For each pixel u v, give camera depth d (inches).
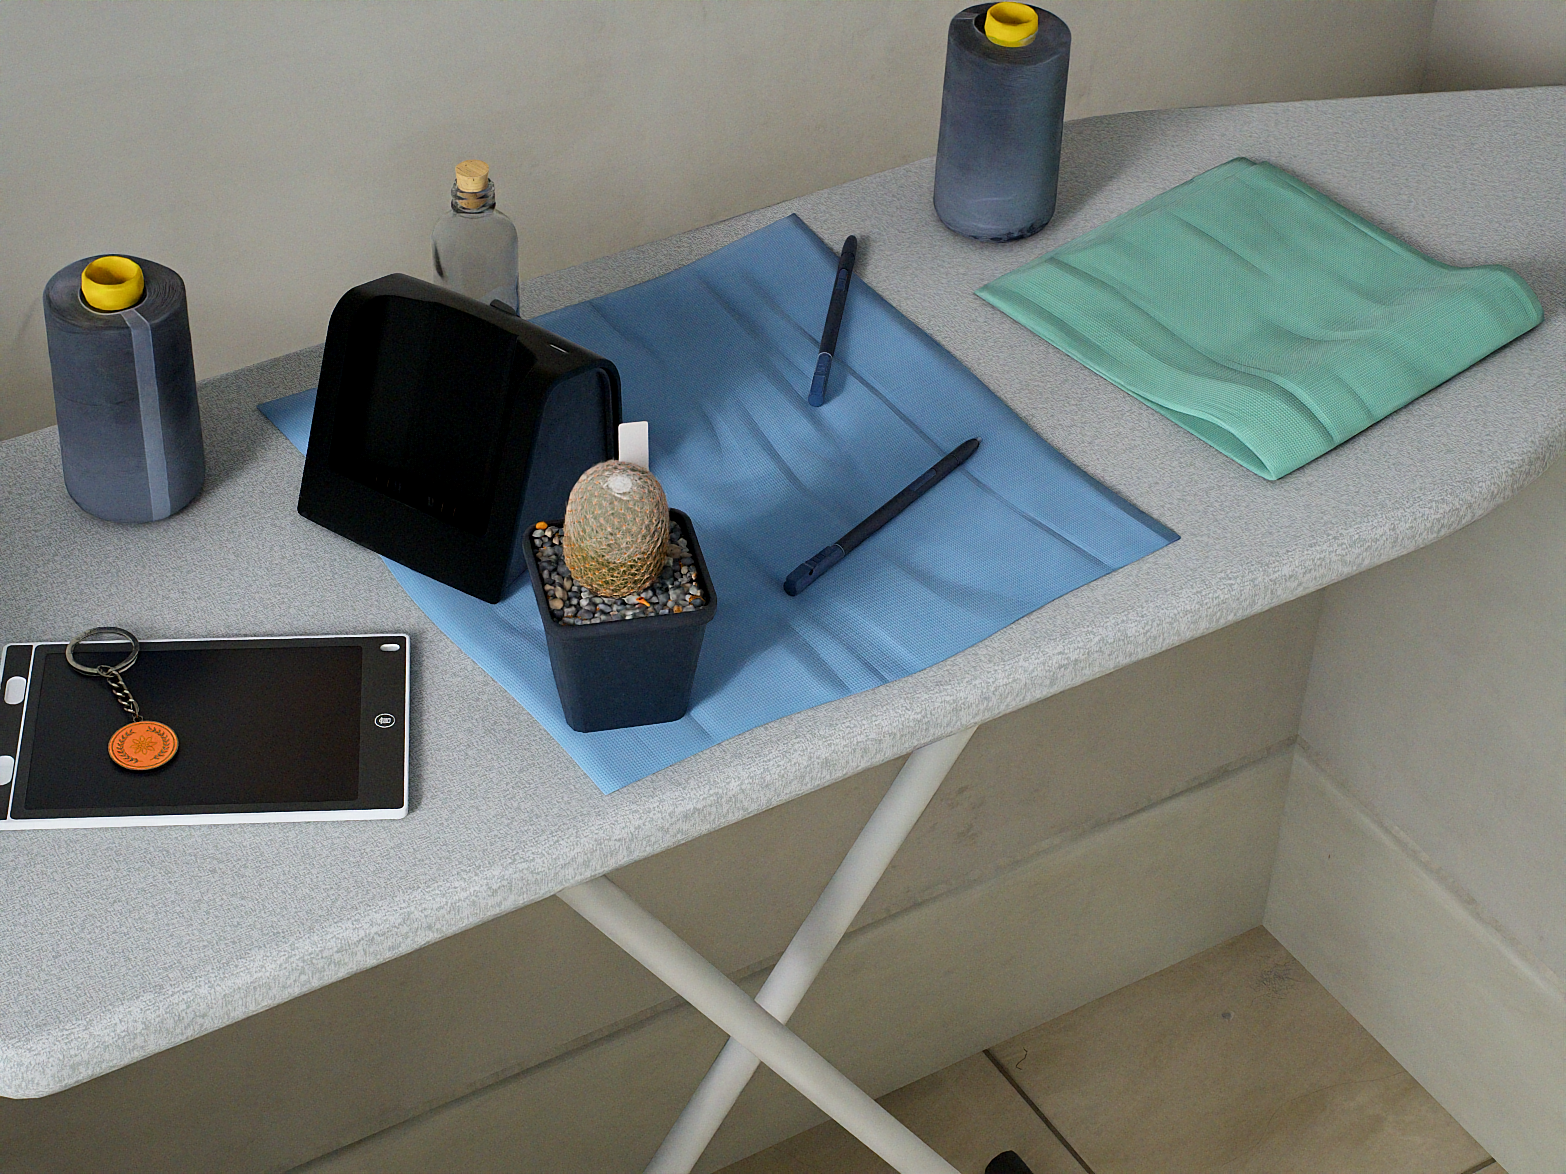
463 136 64.81
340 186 63.88
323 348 59.24
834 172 70.96
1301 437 57.40
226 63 60.77
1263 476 57.12
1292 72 77.22
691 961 62.23
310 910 48.15
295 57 61.53
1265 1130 91.81
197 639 52.53
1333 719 92.31
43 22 58.15
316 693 51.64
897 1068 91.94
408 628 53.22
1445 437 58.33
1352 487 57.08
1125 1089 92.86
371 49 62.37
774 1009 68.80
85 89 59.43
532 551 50.74
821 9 68.00
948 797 86.67
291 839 49.30
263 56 61.12
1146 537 55.68
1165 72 74.83
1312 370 58.49
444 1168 83.22
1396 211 64.11
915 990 90.15
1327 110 67.01
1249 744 93.10
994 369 59.47
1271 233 62.96
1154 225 63.01
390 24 62.27
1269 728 93.18
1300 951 96.77
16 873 48.53
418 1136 81.89
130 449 53.74
